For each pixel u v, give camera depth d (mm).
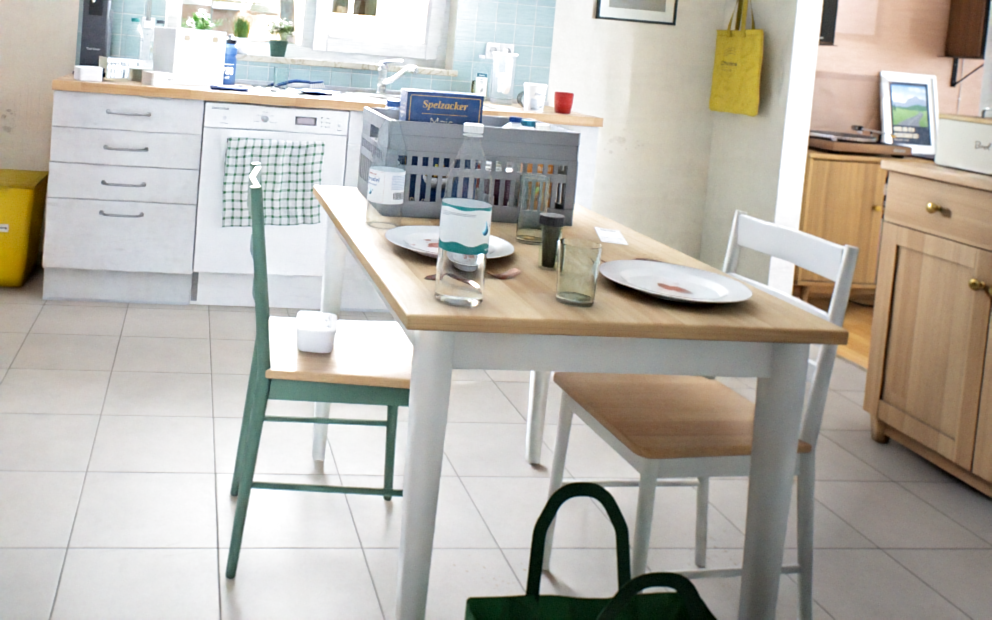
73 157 3480
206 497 2159
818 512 2321
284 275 3681
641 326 1381
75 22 4019
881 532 2244
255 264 1822
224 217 3505
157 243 3541
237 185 3507
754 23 4092
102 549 1914
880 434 2788
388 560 1956
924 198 2649
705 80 4427
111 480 2204
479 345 1407
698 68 4419
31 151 4026
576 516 2205
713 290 1595
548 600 1341
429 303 1396
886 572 2063
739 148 4221
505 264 1690
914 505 2401
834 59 4511
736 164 4235
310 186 3531
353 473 2335
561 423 1938
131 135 3504
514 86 4301
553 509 1349
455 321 1342
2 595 1738
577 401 1827
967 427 2450
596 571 1976
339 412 2708
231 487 2179
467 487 2308
